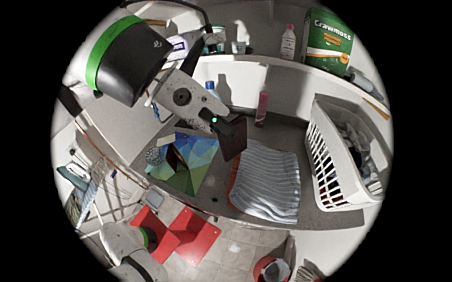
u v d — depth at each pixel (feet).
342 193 0.551
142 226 1.206
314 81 1.345
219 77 1.982
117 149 1.312
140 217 1.341
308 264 1.059
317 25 0.474
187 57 0.377
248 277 1.741
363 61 0.540
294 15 0.716
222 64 1.764
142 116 1.709
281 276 1.245
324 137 1.026
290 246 2.103
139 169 1.515
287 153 1.398
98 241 1.334
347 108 1.276
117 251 0.425
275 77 1.620
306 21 0.559
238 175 1.255
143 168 1.531
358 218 0.580
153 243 1.012
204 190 1.293
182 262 2.143
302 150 1.620
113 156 2.549
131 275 0.259
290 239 2.322
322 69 0.810
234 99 2.247
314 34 0.573
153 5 0.549
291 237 2.335
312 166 1.291
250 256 2.289
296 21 0.779
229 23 1.152
